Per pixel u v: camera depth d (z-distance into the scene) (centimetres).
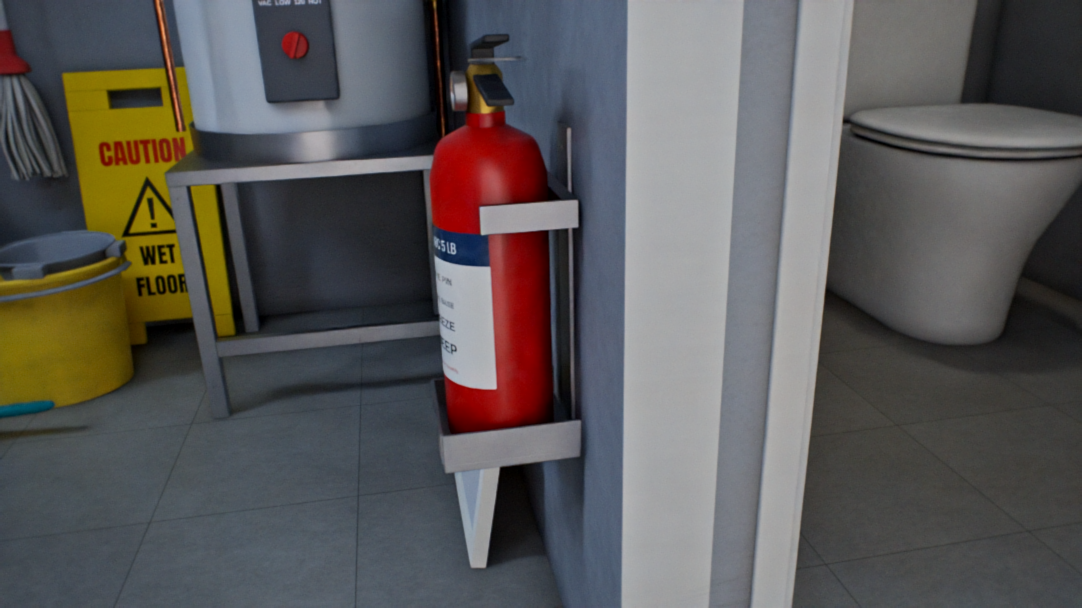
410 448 137.0
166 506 123.1
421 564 108.6
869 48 184.2
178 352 178.4
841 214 188.5
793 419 65.6
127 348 163.8
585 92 65.2
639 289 59.5
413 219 196.8
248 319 187.0
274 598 103.2
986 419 139.9
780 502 68.4
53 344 150.4
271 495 125.0
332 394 156.9
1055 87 191.2
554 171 80.4
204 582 106.4
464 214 69.9
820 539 110.9
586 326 72.9
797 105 56.4
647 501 66.3
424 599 102.2
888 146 160.8
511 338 73.9
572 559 90.8
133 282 179.9
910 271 168.7
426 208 185.8
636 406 62.9
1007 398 146.7
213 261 182.2
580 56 65.7
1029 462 126.9
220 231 181.4
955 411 142.9
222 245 182.0
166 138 175.9
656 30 53.2
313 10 128.6
